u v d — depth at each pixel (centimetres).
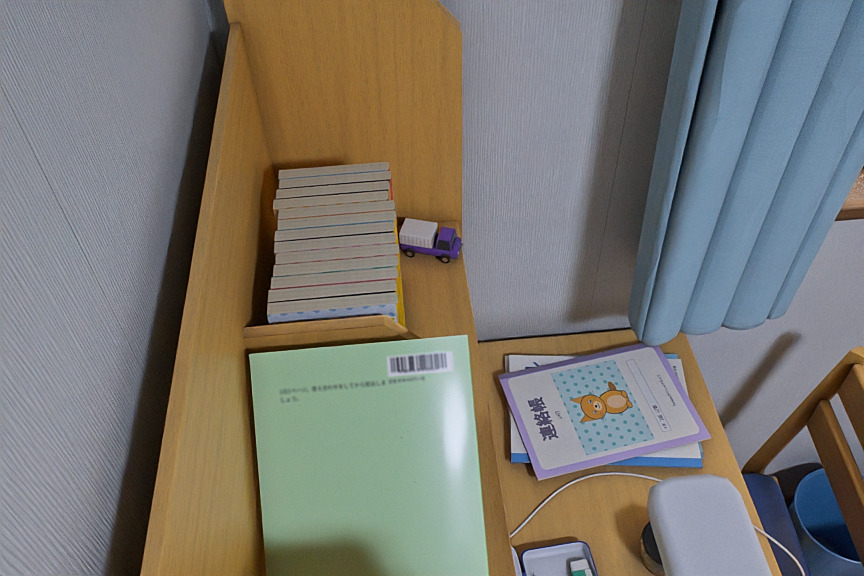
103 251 47.9
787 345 134.6
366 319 67.4
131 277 52.5
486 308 120.7
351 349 65.5
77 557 40.7
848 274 122.2
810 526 174.6
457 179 95.7
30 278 38.2
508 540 71.4
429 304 91.0
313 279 70.1
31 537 36.1
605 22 86.9
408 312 90.3
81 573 41.0
